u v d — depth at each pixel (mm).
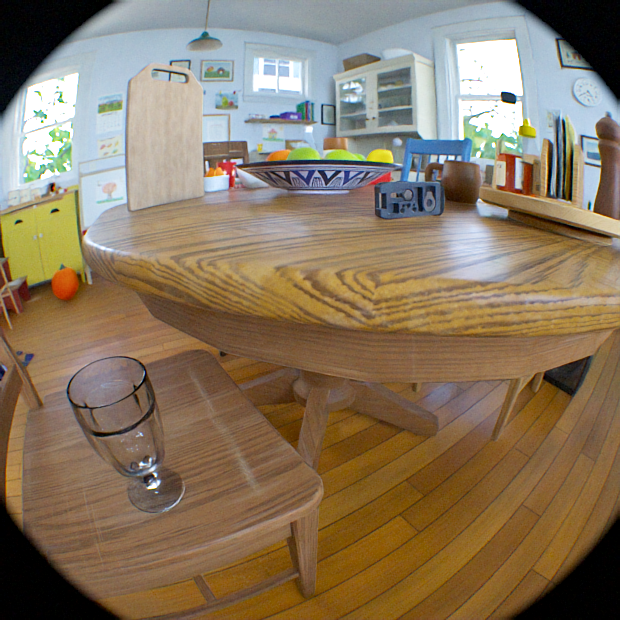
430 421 993
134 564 227
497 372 237
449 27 2082
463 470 859
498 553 559
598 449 783
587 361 1013
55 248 2331
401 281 153
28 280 2232
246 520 309
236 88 3109
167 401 500
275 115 3340
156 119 542
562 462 789
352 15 2469
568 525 557
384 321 157
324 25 2781
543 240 280
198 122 655
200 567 290
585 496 626
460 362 235
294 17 2543
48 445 356
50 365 1327
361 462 933
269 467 387
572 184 322
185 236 258
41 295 2334
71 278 2136
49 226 2221
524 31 1494
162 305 332
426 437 1014
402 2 2023
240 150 1661
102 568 207
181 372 580
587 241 325
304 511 334
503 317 147
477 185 583
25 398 415
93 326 1767
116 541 247
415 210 340
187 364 606
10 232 1985
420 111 2588
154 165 578
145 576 244
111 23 1760
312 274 162
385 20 2521
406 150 1538
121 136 2657
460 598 464
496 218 414
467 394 1209
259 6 2203
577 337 239
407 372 242
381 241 225
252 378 1350
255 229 271
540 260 197
